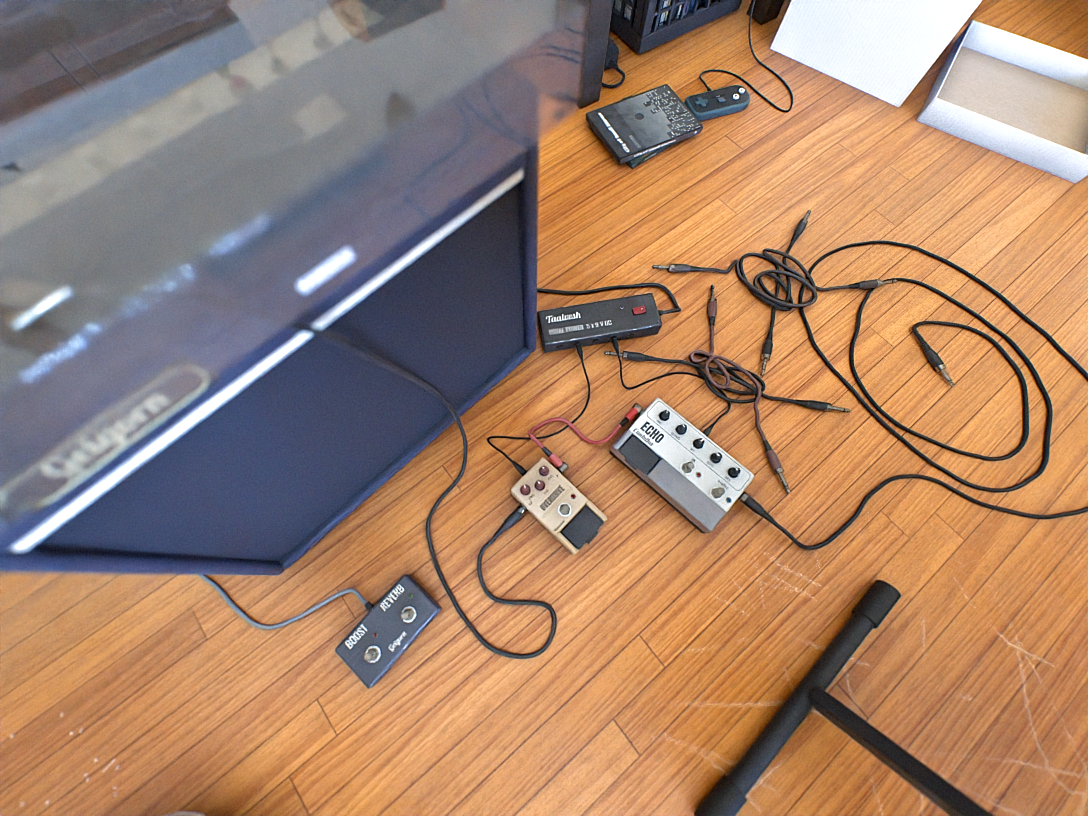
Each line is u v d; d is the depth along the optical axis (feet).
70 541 1.109
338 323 1.261
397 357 1.595
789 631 2.046
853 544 2.174
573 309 2.477
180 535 1.403
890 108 3.156
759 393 2.349
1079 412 2.404
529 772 1.867
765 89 3.215
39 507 0.932
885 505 2.237
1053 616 2.071
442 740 1.903
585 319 2.456
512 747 1.896
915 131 3.083
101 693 1.957
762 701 1.954
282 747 1.893
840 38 3.072
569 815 1.819
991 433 2.363
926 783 1.524
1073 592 2.105
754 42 3.382
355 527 2.194
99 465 0.966
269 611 2.067
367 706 1.943
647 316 2.464
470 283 1.606
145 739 1.901
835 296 2.641
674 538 2.181
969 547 2.171
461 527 2.195
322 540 2.173
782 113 3.136
